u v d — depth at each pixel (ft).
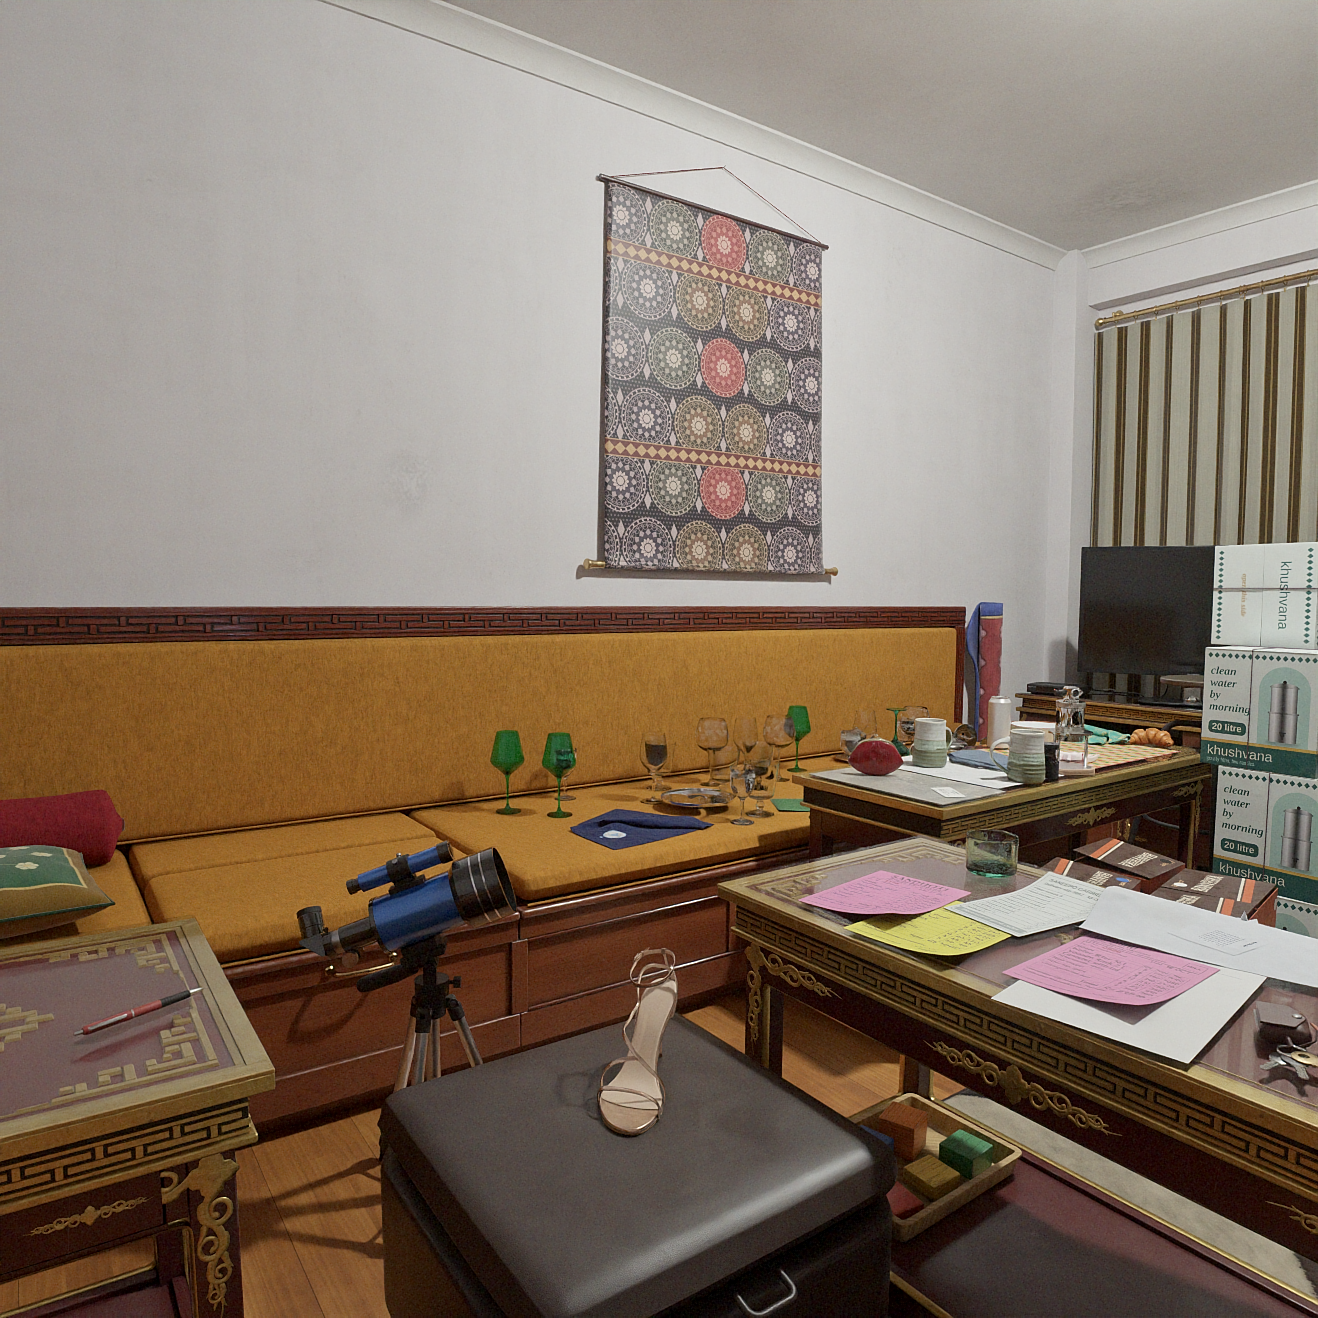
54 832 6.333
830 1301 3.247
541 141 9.240
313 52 7.915
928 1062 3.852
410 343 8.596
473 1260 2.979
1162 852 12.006
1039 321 14.350
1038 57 9.076
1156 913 4.236
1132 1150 3.123
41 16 6.743
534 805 8.804
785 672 11.109
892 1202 4.524
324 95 7.995
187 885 6.246
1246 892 6.271
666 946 7.427
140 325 7.296
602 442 9.872
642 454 10.105
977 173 11.699
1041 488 14.617
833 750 11.697
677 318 10.265
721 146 10.555
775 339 11.141
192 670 7.349
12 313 6.788
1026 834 7.342
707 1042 4.288
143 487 7.386
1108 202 12.453
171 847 7.164
